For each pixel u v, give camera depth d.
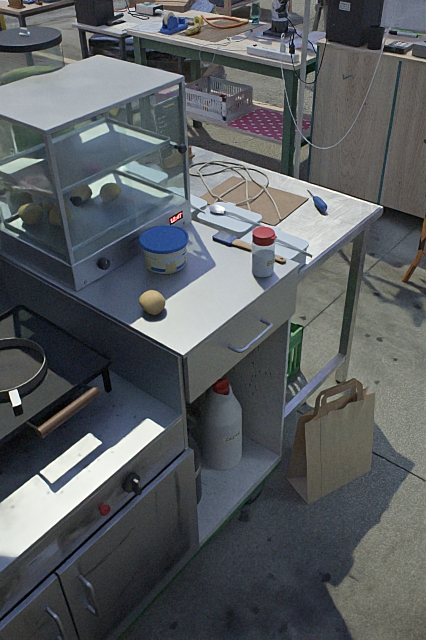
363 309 2.794
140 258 1.540
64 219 1.322
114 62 1.527
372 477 2.084
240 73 5.422
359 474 2.083
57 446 1.314
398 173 3.167
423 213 3.188
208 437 1.836
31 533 1.154
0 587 1.113
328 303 2.834
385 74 2.957
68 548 1.233
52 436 1.335
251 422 1.956
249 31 3.649
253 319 1.437
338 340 2.633
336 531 1.930
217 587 1.798
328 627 1.702
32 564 1.159
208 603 1.762
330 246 1.806
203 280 1.460
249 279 1.459
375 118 3.100
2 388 1.332
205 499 1.831
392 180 3.209
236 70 5.490
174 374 1.316
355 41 2.981
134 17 4.097
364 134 3.182
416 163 3.078
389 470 2.105
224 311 1.366
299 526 1.947
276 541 1.908
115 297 1.416
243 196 2.048
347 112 3.183
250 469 1.911
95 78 1.434
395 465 2.128
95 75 1.451
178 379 1.315
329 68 3.127
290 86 3.231
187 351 1.266
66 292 1.444
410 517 1.963
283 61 3.185
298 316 2.765
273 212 1.960
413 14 2.644
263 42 3.463
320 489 2.006
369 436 2.015
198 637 1.690
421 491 2.037
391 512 1.978
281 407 1.818
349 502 2.011
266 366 1.768
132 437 1.328
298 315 2.771
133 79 1.422
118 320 1.355
